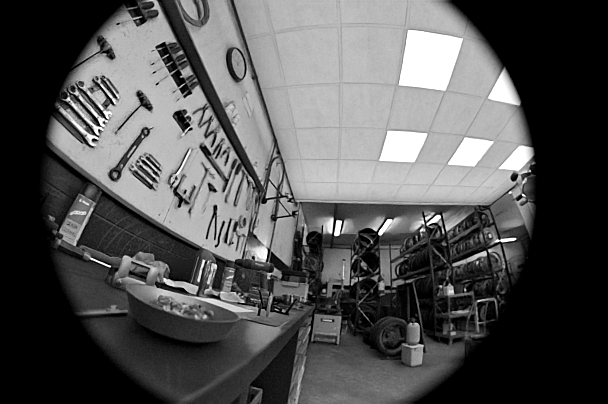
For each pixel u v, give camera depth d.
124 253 0.538
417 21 0.941
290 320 0.448
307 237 5.151
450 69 1.164
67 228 0.290
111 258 0.394
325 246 7.932
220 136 1.194
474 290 2.823
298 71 1.603
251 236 1.806
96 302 0.129
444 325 2.179
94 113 0.382
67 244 0.243
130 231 0.577
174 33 0.638
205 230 1.062
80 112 0.335
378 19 1.032
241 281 1.562
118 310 0.134
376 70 1.433
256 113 1.828
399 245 7.197
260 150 1.993
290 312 0.644
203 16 0.769
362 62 1.402
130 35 0.431
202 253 0.820
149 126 0.633
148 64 0.557
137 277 0.278
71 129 0.321
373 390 0.995
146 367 0.073
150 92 0.604
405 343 1.686
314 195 3.593
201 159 1.014
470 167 2.124
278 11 1.118
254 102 1.758
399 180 2.770
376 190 3.126
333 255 7.633
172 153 0.786
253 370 0.149
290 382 0.597
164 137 0.726
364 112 1.876
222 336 0.157
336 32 1.213
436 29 0.933
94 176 0.417
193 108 0.898
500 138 1.528
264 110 2.049
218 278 1.205
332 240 6.814
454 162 2.133
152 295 0.196
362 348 2.321
